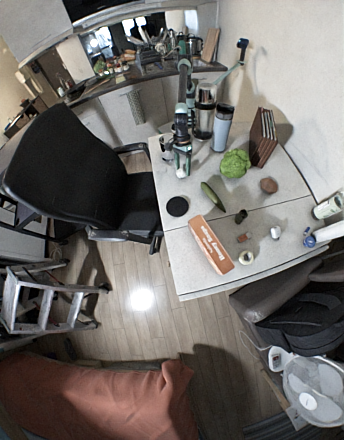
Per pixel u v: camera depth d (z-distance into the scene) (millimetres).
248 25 376
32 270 735
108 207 754
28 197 357
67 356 960
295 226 527
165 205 606
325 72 239
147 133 1416
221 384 831
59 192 486
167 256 1263
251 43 471
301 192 576
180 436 315
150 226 838
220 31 606
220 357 932
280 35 281
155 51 990
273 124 492
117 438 277
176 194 620
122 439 276
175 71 833
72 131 511
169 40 832
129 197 926
